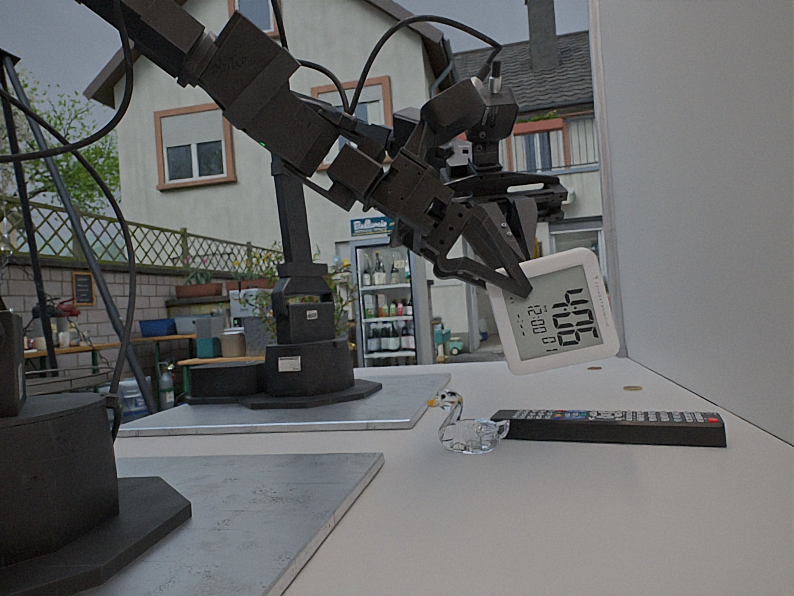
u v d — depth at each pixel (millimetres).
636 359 1028
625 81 950
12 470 289
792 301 438
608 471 421
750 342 521
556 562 285
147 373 5720
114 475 347
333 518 346
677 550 289
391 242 431
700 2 586
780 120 436
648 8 781
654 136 793
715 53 554
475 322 10199
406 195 435
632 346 1055
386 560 300
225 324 5615
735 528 311
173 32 381
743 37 490
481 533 325
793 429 454
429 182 374
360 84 424
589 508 352
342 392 782
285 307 793
